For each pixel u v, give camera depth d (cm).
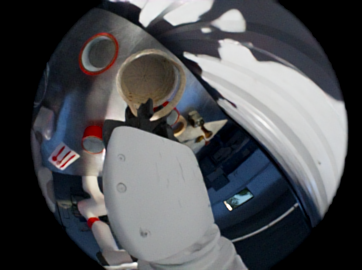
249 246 115.4
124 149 5.1
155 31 15.9
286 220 100.5
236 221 339.5
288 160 21.5
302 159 9.8
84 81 11.5
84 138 16.7
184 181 7.1
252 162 385.8
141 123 8.8
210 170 447.4
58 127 9.6
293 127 11.0
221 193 438.1
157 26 12.7
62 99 8.0
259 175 351.4
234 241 180.6
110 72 15.3
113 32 8.1
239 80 17.1
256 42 5.2
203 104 45.8
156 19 8.7
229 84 21.8
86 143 19.9
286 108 9.5
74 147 17.8
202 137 70.1
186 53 22.0
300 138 10.1
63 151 13.6
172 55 21.5
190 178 8.0
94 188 29.1
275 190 279.9
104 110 20.8
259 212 283.9
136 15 8.1
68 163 17.0
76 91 11.0
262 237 118.3
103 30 5.8
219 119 68.1
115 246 11.3
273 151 31.4
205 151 435.0
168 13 6.9
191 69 31.5
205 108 49.1
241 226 279.0
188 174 8.1
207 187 486.3
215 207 432.6
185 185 6.9
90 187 27.2
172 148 9.0
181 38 14.1
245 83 16.2
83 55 5.8
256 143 54.9
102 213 22.6
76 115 14.3
